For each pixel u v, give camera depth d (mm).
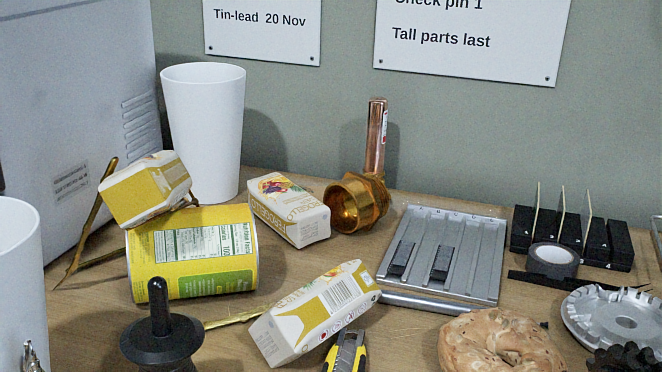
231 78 693
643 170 664
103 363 448
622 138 658
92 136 582
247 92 771
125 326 488
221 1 730
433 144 724
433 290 540
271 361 446
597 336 466
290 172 798
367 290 479
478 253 592
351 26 698
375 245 617
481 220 654
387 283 551
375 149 688
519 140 692
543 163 694
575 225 623
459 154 719
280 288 543
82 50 551
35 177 519
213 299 524
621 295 518
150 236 483
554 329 502
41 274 353
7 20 466
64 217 562
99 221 613
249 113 782
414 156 737
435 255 585
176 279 487
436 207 699
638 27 612
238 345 471
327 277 471
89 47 559
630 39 618
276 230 617
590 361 402
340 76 726
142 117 653
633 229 666
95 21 561
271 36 729
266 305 506
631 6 606
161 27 772
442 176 737
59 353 456
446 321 507
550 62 646
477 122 698
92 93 573
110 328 485
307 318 436
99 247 596
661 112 636
